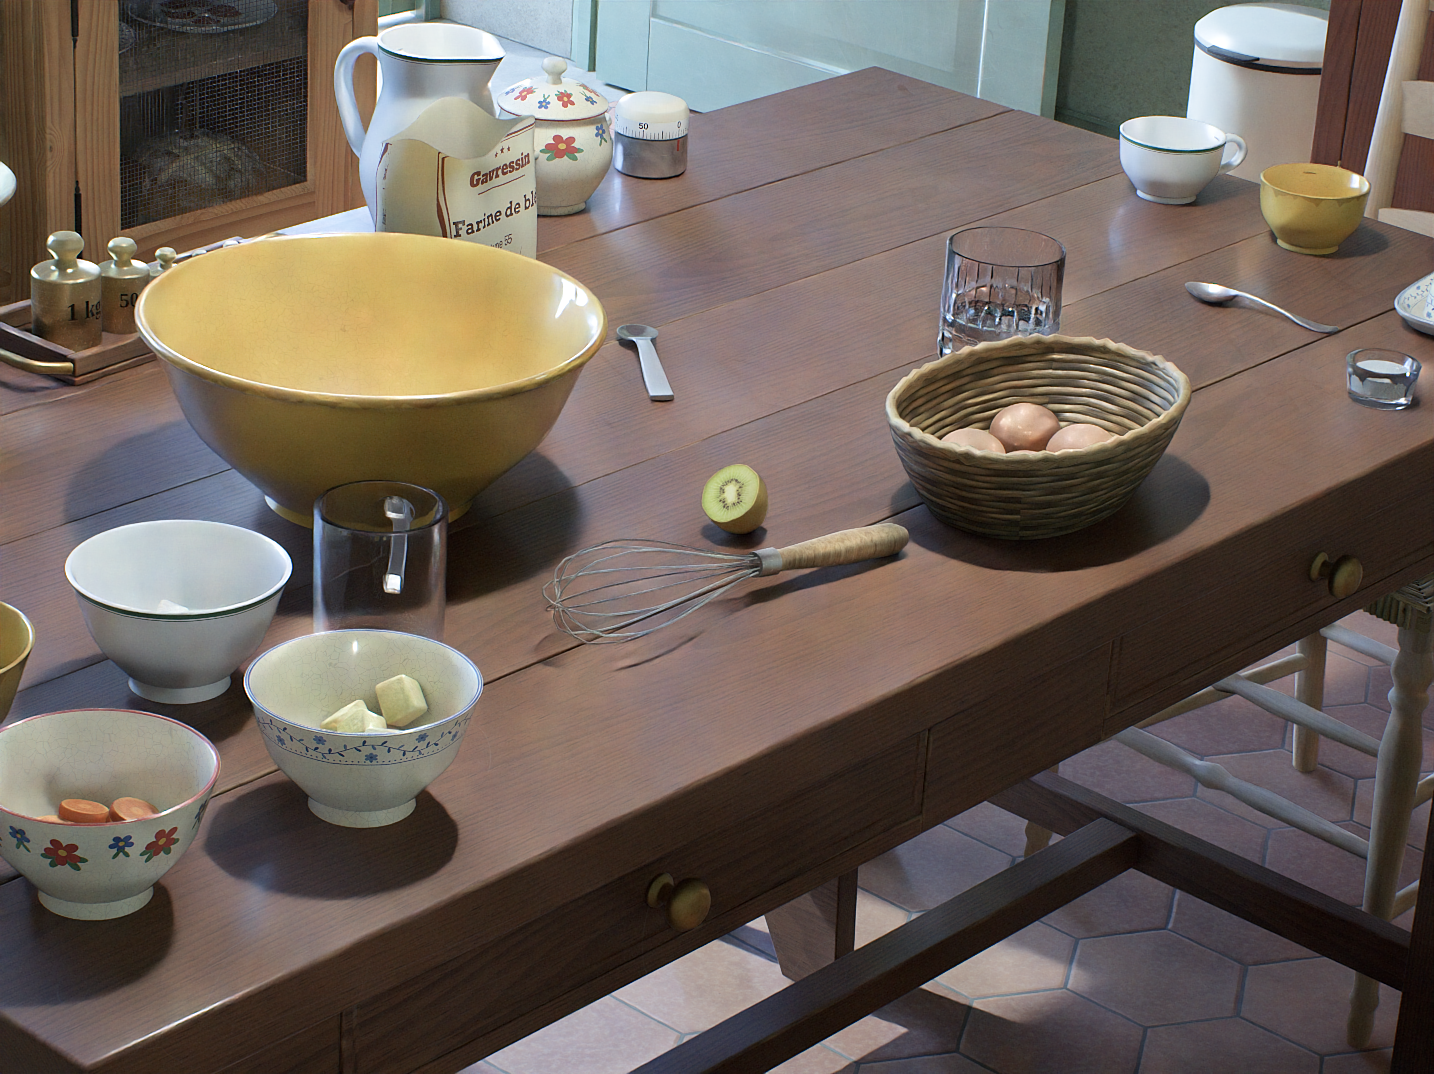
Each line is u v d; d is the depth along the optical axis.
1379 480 2.524
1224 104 4.937
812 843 2.209
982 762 2.327
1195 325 2.752
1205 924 3.435
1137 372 2.487
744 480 2.334
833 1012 2.968
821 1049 3.193
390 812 1.964
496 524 2.338
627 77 5.746
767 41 5.541
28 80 4.320
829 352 2.656
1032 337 2.497
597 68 5.783
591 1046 3.176
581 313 2.363
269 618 2.070
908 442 2.336
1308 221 2.890
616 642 2.184
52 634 2.154
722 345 2.656
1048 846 3.227
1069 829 3.317
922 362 2.648
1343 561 2.556
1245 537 2.407
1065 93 5.483
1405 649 3.079
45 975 1.803
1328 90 4.585
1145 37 5.353
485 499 2.374
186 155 4.515
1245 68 4.899
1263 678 3.628
